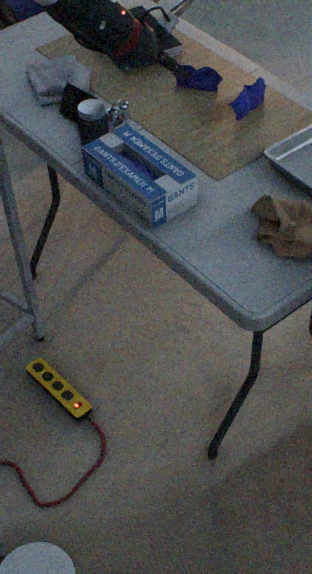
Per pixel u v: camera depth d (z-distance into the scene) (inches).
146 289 102.02
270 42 137.38
